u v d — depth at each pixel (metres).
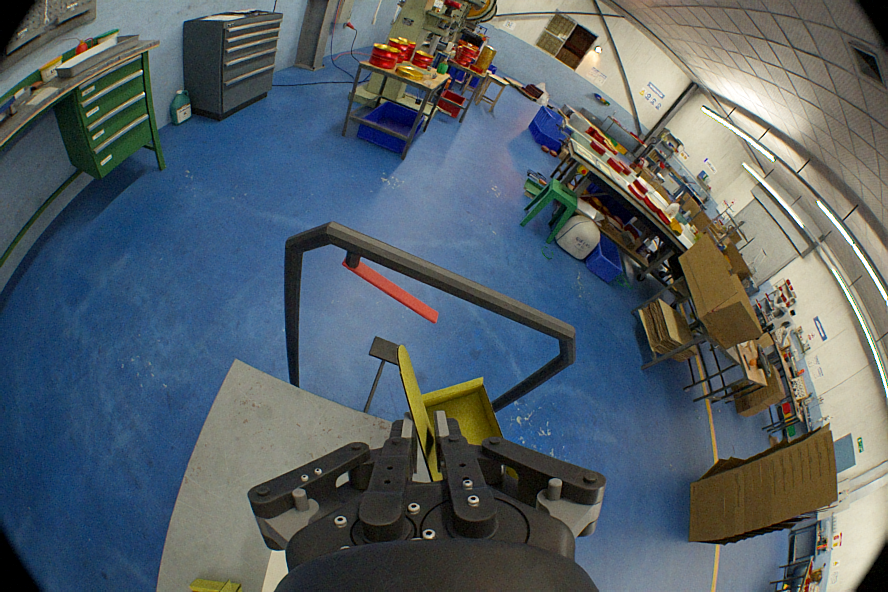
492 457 0.111
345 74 2.897
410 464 0.118
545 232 2.437
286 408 0.334
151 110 0.873
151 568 0.340
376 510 0.063
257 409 0.315
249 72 1.568
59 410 0.396
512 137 3.591
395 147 2.170
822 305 3.549
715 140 6.877
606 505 1.226
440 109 2.848
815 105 1.201
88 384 0.550
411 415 0.149
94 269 0.752
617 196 2.162
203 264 1.092
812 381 3.353
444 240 1.837
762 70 1.924
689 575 1.025
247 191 1.416
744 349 1.942
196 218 1.182
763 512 0.791
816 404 2.994
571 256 2.409
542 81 7.538
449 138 2.752
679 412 1.942
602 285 2.386
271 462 0.287
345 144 2.017
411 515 0.071
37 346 0.401
